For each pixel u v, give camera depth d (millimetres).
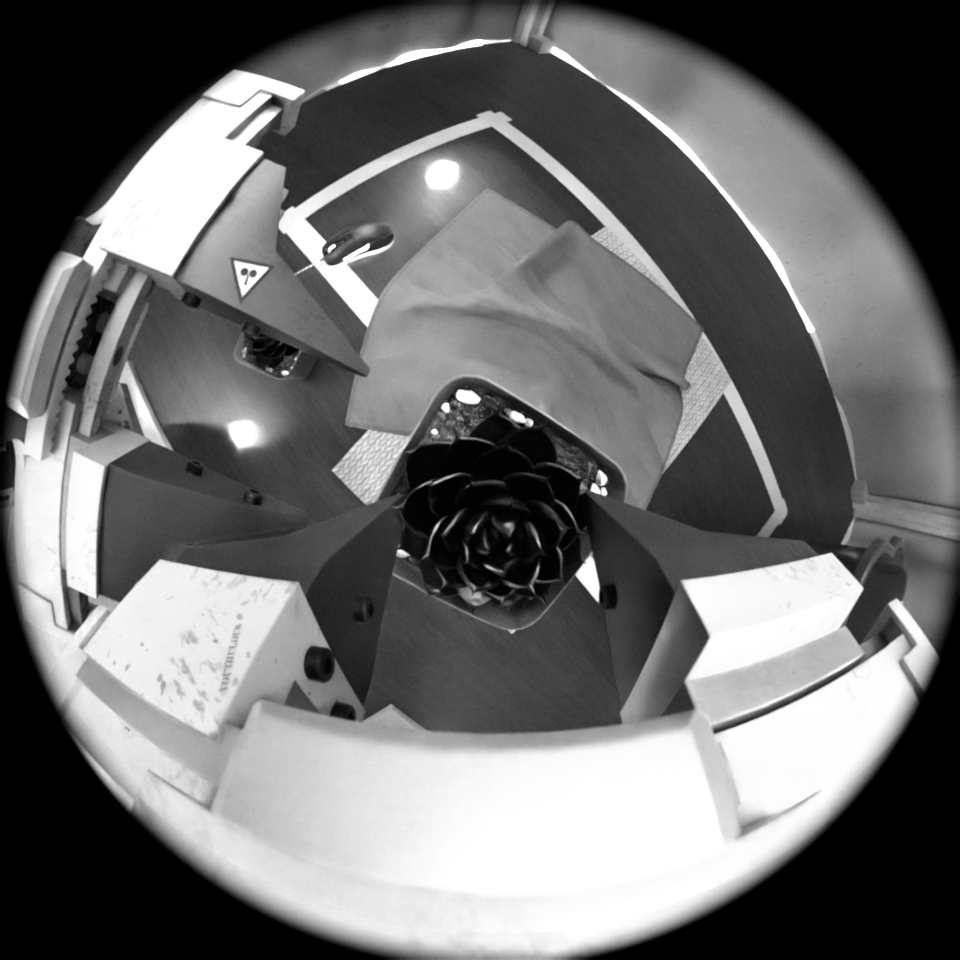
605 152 333
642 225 351
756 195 316
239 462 315
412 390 331
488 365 339
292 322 73
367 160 295
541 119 315
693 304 371
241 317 70
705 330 376
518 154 320
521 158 321
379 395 329
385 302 321
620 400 362
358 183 298
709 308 375
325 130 276
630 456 369
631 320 355
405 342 329
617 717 415
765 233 367
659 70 223
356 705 60
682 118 297
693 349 370
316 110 265
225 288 57
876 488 419
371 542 78
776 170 243
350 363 89
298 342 79
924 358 190
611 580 77
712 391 380
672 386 370
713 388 380
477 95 297
